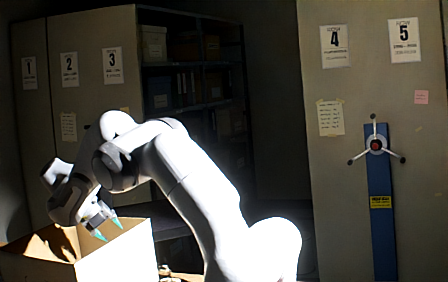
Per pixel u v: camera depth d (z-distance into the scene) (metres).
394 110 2.644
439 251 2.590
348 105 2.698
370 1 2.671
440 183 2.591
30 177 3.212
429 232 2.603
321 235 2.734
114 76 3.021
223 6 4.923
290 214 4.583
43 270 1.011
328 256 2.725
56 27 3.137
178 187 0.806
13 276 1.028
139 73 2.988
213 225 0.777
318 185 2.736
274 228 0.853
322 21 2.728
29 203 3.222
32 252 1.185
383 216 2.635
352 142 2.694
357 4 2.686
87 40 3.075
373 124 2.615
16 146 3.207
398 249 2.639
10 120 3.178
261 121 4.838
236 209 0.807
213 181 0.825
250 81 4.861
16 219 3.082
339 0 2.707
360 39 2.683
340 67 2.707
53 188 1.142
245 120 4.875
